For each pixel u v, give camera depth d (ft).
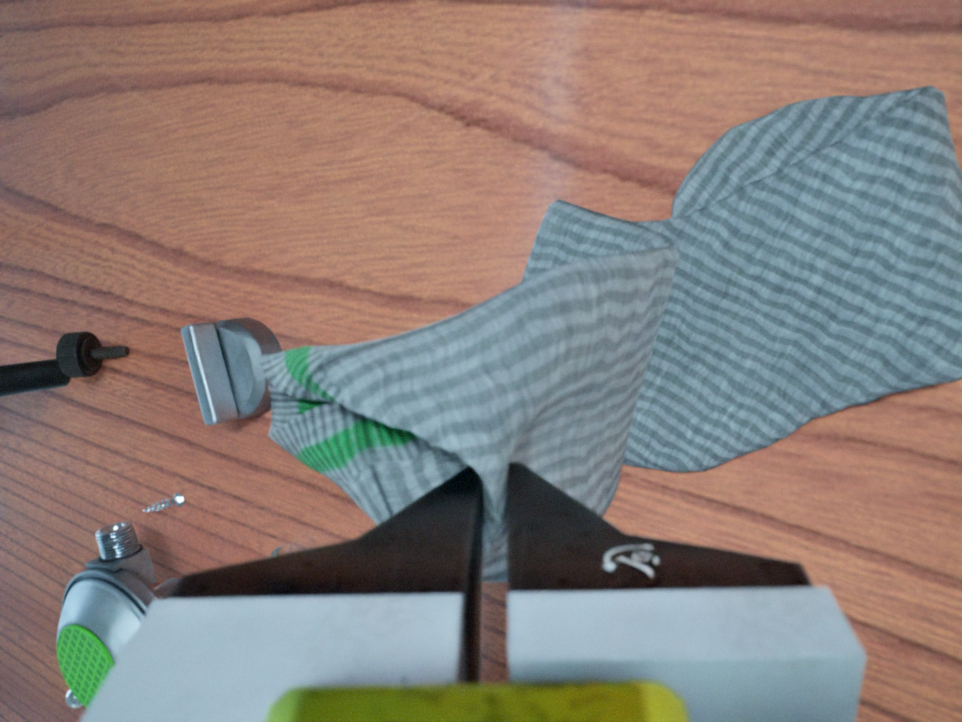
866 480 0.791
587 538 0.374
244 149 1.163
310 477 1.175
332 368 0.524
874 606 0.801
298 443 0.579
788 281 0.768
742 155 0.797
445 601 0.311
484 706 0.212
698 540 0.886
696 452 0.858
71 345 1.322
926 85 0.726
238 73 1.152
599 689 0.216
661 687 0.224
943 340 0.695
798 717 0.287
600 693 0.215
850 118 0.745
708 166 0.816
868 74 0.748
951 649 0.771
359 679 0.276
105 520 1.448
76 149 1.362
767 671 0.280
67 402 1.464
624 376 0.623
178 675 0.281
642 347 0.648
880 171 0.690
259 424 1.216
